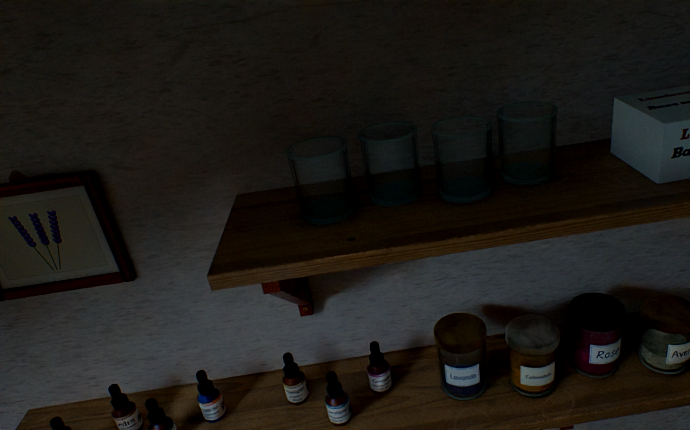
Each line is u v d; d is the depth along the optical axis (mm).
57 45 653
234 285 584
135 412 811
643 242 866
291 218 672
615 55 725
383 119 734
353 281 846
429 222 621
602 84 741
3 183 718
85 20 644
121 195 746
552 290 891
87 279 782
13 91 672
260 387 875
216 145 727
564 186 660
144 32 656
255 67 687
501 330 919
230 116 712
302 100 711
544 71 725
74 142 707
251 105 708
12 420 904
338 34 679
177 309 837
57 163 718
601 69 732
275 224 663
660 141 616
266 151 738
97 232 758
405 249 584
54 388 882
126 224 766
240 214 700
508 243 593
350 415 788
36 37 647
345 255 581
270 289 604
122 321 838
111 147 715
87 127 700
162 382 898
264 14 660
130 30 654
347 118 728
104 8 640
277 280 586
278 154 741
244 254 607
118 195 746
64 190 726
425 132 748
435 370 862
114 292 813
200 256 800
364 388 846
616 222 595
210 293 830
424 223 620
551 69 725
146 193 748
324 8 664
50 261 771
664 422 1063
